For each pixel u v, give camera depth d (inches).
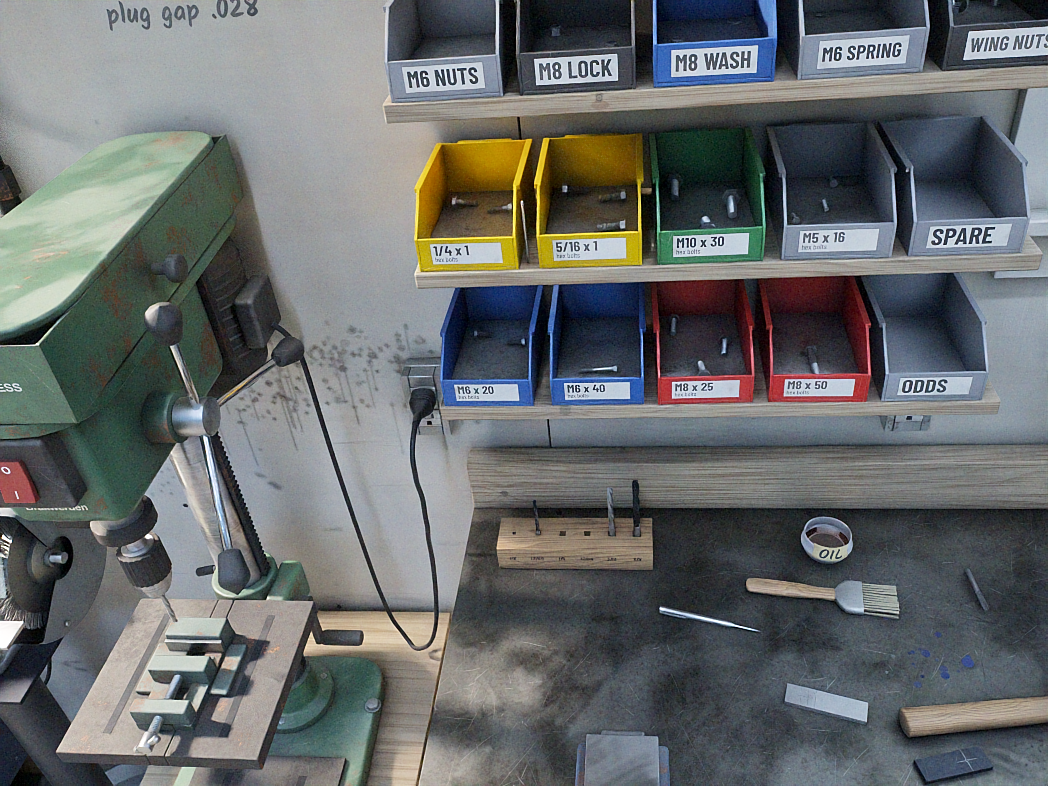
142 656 43.49
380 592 55.48
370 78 39.60
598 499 51.45
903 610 44.35
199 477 42.43
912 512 49.53
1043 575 45.32
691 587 46.66
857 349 39.67
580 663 43.50
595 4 35.93
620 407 39.89
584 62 31.04
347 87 39.94
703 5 35.58
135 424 34.17
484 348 43.41
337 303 46.96
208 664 41.08
